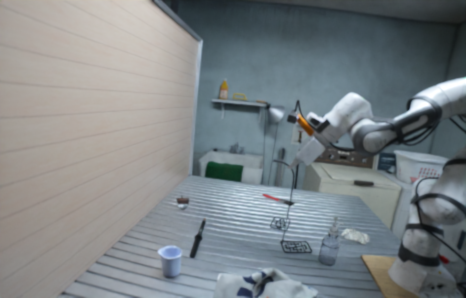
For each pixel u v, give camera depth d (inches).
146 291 25.77
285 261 34.70
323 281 30.47
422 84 91.10
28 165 18.80
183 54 53.77
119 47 29.83
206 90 102.67
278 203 56.94
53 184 21.69
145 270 29.31
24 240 19.03
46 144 20.46
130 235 36.72
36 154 19.48
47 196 21.06
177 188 59.71
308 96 98.07
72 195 24.48
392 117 95.02
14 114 17.17
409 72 91.02
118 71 30.57
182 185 62.23
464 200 24.05
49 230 21.54
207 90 102.62
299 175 104.05
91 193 27.81
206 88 102.52
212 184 65.50
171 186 56.94
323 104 97.85
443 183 25.80
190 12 97.72
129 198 37.52
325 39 93.27
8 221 17.58
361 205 59.28
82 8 22.33
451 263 68.99
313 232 44.42
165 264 28.13
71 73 22.41
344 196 65.11
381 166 88.36
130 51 32.59
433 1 72.11
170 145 53.53
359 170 82.55
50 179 21.28
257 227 44.62
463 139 78.16
